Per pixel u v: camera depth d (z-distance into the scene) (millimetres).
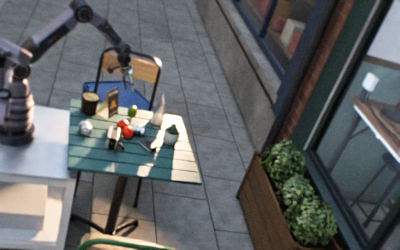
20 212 2188
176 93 4545
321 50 3291
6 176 1943
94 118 2295
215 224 3089
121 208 2928
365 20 2823
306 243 2524
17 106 2001
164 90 4516
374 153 3636
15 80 1958
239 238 3049
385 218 2396
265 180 2976
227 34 5500
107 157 2063
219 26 5897
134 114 2380
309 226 2503
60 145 2193
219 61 5642
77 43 4781
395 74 3236
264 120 4013
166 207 3075
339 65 3027
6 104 1808
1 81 1470
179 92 4585
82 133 2128
